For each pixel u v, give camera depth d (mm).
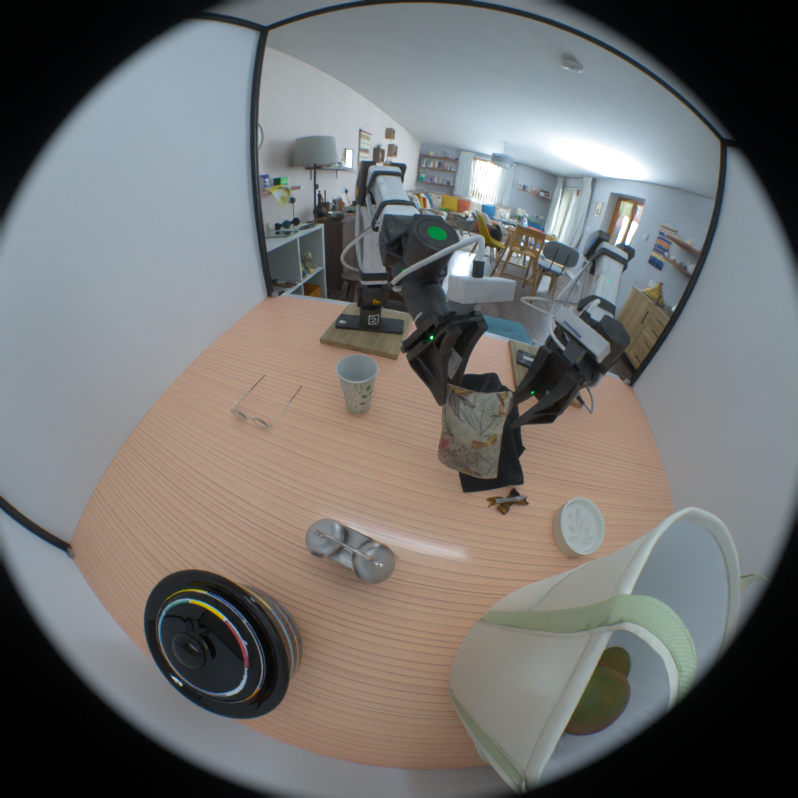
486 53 544
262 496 390
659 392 544
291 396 553
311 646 231
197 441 442
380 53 733
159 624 106
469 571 331
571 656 73
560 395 305
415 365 358
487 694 108
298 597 284
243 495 385
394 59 830
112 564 207
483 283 230
